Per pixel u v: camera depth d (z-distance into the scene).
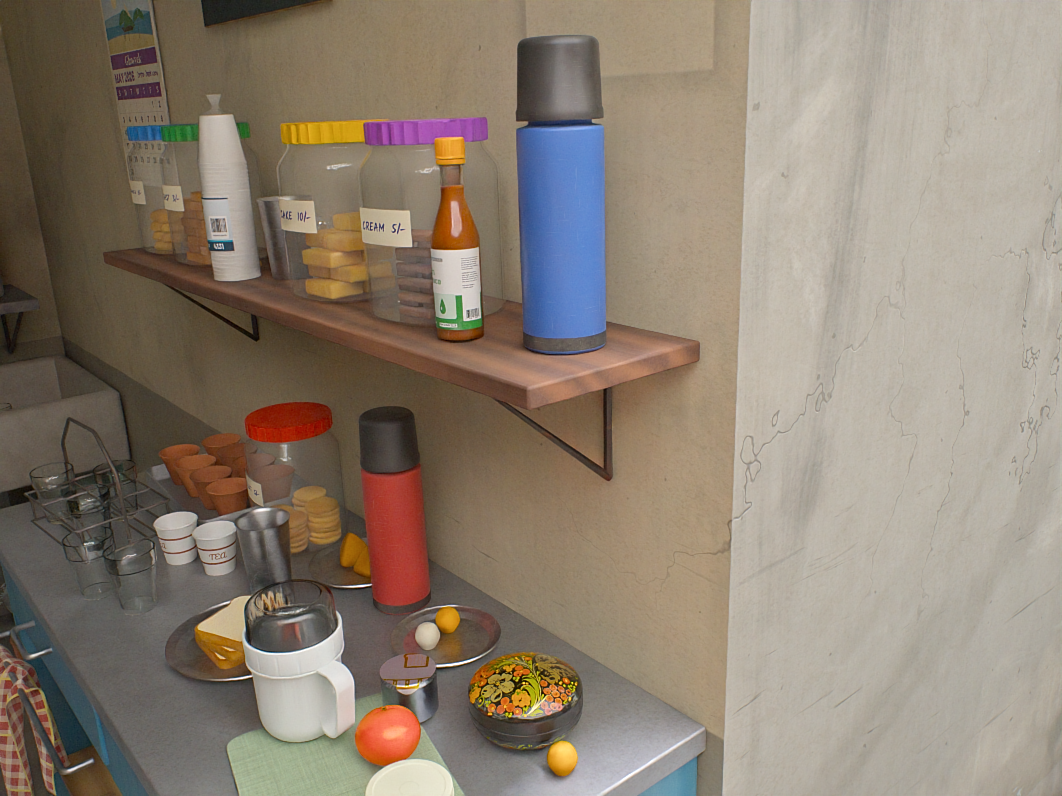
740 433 0.862
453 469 1.258
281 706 0.936
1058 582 1.492
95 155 2.199
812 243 0.868
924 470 1.112
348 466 1.510
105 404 2.460
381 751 0.895
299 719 0.941
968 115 0.995
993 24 0.986
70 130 2.314
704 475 0.899
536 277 0.813
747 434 0.869
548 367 0.791
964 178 1.019
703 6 0.779
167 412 2.213
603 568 1.053
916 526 1.131
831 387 0.943
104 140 2.120
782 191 0.822
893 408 1.032
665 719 0.986
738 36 0.759
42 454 2.389
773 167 0.807
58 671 1.337
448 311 0.872
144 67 1.801
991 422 1.201
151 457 2.410
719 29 0.772
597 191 0.795
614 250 0.925
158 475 1.680
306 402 1.427
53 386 2.872
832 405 0.951
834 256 0.895
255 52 1.436
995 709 1.439
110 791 1.629
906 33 0.889
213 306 1.820
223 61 1.533
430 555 1.362
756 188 0.799
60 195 2.529
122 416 2.500
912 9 0.886
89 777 1.665
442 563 1.340
